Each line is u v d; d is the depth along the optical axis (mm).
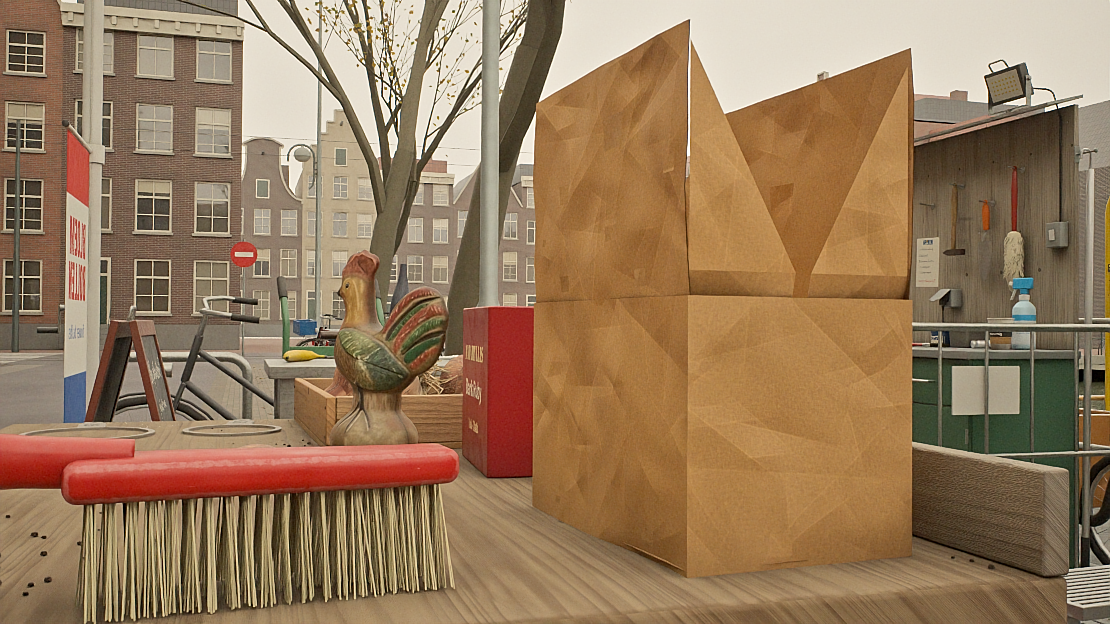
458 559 505
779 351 493
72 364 3625
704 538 474
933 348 3828
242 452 431
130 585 420
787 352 496
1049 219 3762
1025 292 3705
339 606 419
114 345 3037
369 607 418
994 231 4036
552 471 626
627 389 527
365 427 649
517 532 572
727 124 484
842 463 505
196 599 413
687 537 471
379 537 445
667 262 492
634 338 522
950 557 517
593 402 570
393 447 464
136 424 1161
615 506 539
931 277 4401
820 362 503
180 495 412
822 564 499
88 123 3998
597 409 565
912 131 525
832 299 505
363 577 435
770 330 490
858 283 513
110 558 400
